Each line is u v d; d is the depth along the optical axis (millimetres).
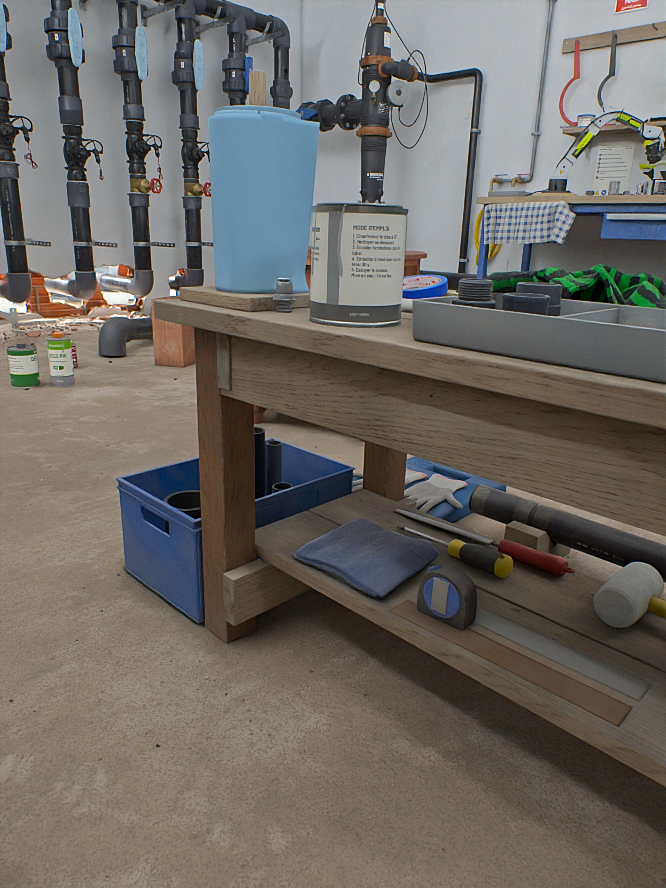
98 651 988
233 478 940
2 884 638
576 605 875
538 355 548
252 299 811
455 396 614
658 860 684
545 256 4063
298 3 4986
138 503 1118
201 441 944
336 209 680
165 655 984
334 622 1080
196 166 4442
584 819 730
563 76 3765
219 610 1009
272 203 826
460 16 4130
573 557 1326
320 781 769
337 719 867
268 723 856
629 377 502
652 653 779
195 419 2181
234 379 856
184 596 1070
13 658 966
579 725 669
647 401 469
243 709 879
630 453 509
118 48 3916
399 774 782
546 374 520
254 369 822
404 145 4623
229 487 939
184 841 688
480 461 610
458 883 653
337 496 1229
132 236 4493
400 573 900
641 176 3585
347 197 5090
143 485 1192
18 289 3813
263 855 676
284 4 4901
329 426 746
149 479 1198
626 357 497
